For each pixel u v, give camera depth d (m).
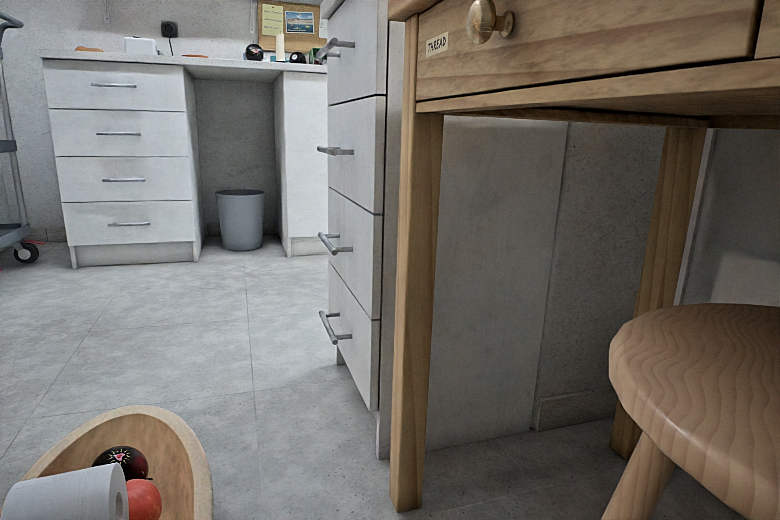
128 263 2.040
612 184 0.867
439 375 0.860
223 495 0.769
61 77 1.748
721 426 0.231
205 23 2.345
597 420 1.010
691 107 0.529
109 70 1.791
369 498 0.775
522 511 0.756
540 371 0.935
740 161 0.777
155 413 0.809
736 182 0.785
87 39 2.208
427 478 0.825
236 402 1.037
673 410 0.244
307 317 1.524
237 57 2.431
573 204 0.851
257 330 1.413
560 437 0.949
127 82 1.820
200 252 2.266
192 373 1.152
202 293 1.711
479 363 0.881
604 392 0.994
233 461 0.851
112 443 0.766
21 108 2.198
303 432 0.942
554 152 0.811
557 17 0.317
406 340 0.665
